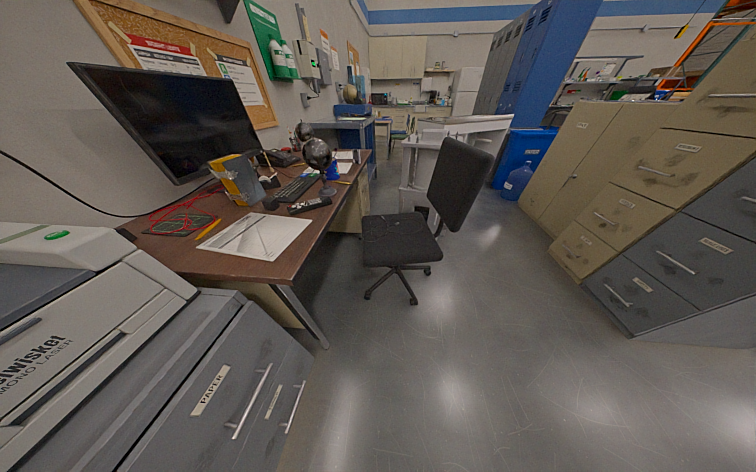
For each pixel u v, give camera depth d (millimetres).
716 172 730
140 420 281
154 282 343
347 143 2671
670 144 860
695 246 772
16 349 220
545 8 1913
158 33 677
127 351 313
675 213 844
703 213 756
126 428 266
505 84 2594
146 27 645
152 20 660
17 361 221
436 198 946
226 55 937
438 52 4503
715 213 727
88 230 281
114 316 296
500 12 3994
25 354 226
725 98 719
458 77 4394
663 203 872
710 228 737
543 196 1799
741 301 676
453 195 778
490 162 593
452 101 4818
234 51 980
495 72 2904
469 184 667
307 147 628
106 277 286
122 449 263
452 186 787
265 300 591
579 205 1436
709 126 753
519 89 2271
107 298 288
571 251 1315
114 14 574
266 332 527
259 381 510
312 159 642
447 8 4021
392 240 961
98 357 290
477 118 1911
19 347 222
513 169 2362
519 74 2288
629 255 988
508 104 2492
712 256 729
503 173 2414
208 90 694
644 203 939
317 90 1938
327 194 765
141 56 636
